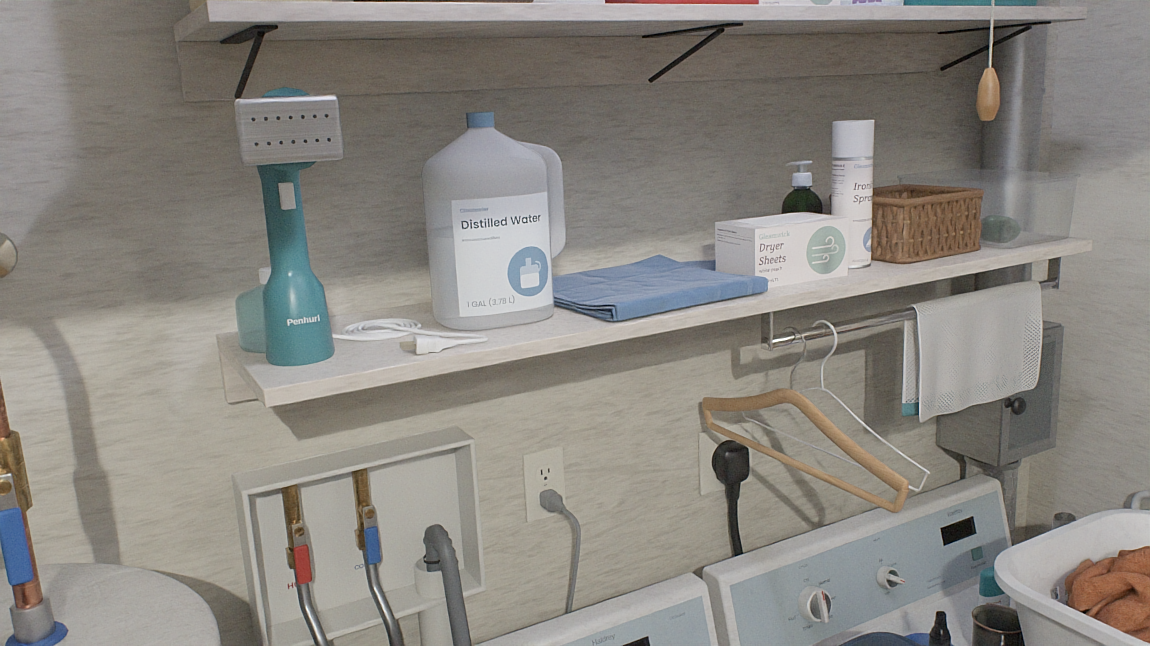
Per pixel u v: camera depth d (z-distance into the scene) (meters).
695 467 1.646
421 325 1.201
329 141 0.963
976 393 1.561
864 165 1.403
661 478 1.613
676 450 1.618
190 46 1.120
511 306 1.161
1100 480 1.983
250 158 0.929
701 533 1.680
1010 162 1.750
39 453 1.135
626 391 1.545
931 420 1.934
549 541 1.522
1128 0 1.784
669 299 1.197
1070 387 2.011
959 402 1.533
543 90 1.377
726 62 1.503
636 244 1.504
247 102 0.919
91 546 1.183
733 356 1.644
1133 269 1.854
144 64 1.117
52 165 1.089
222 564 1.268
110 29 1.094
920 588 1.691
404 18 0.998
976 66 1.815
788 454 1.751
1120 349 1.901
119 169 1.124
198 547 1.248
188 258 1.179
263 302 1.041
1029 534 2.156
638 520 1.604
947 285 1.885
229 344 1.149
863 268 1.437
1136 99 1.799
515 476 1.469
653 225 1.513
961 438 1.888
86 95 1.093
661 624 1.440
